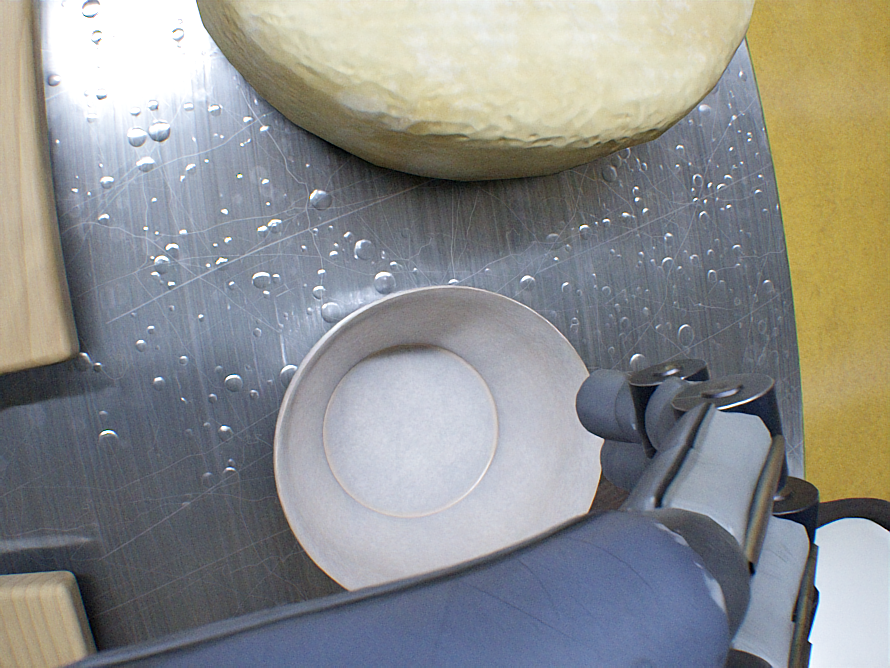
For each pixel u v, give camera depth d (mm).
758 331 300
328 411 251
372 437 255
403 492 258
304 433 235
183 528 242
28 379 228
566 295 276
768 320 302
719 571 54
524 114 196
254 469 248
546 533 56
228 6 189
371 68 185
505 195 270
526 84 195
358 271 257
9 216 198
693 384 103
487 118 195
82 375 233
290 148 250
